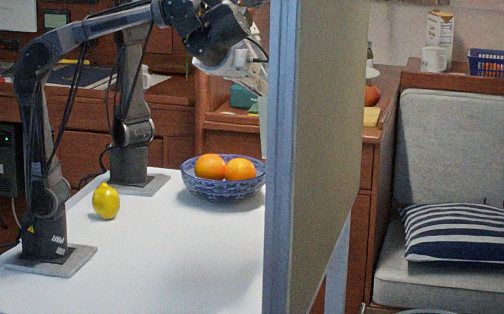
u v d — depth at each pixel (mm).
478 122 3064
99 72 3393
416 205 3044
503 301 2679
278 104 1457
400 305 2757
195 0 1704
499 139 3061
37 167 1818
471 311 2709
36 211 1832
